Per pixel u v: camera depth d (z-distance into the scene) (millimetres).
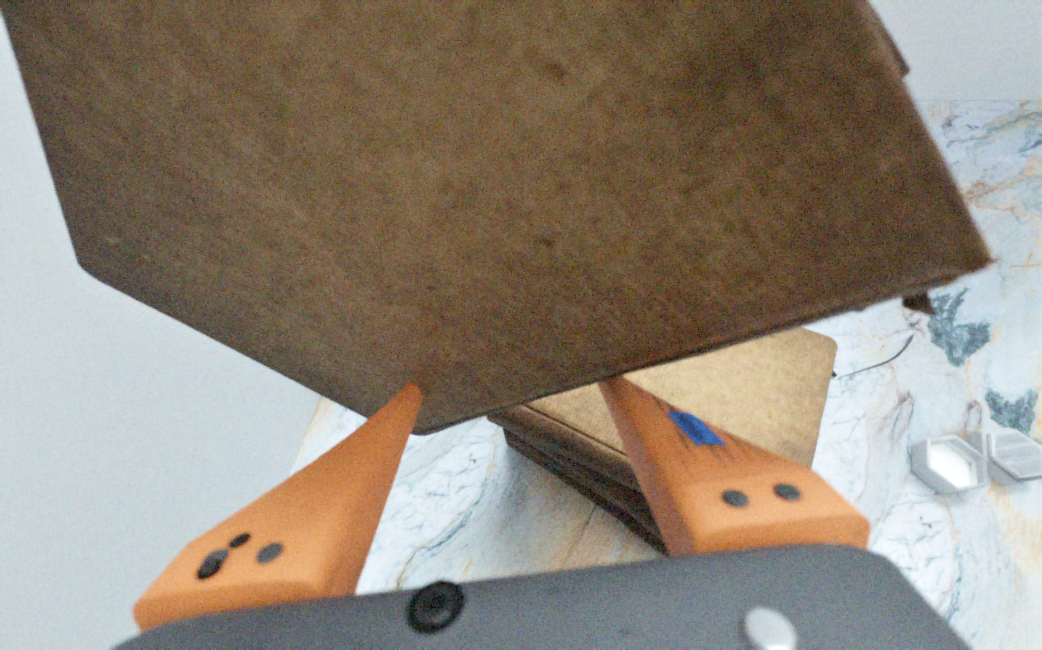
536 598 60
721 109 55
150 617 72
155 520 327
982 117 646
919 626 53
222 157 88
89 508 283
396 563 414
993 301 491
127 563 309
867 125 52
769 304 79
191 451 352
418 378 148
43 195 247
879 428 433
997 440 395
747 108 55
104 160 99
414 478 454
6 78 228
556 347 110
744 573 61
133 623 317
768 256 71
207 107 78
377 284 109
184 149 89
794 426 266
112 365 289
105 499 292
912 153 54
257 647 58
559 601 59
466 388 144
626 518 379
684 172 64
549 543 410
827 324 497
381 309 118
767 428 267
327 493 93
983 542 376
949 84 653
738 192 64
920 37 607
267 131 79
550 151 67
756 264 73
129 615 314
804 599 57
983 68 628
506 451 459
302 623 60
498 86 61
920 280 67
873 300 75
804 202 62
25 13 73
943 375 454
